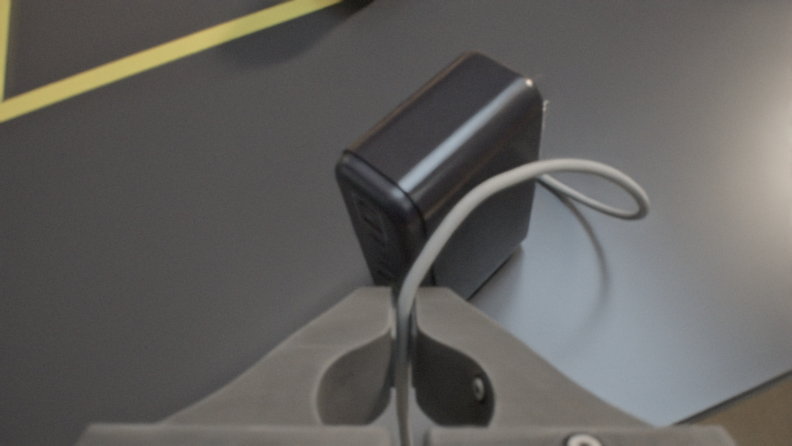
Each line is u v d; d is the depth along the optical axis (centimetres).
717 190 23.9
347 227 25.2
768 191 23.6
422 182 15.0
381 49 31.0
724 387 19.8
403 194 14.9
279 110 29.5
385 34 31.6
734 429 92.2
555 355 21.1
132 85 32.0
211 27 33.9
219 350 22.9
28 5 37.8
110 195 27.9
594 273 22.6
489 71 16.7
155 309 24.2
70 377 23.0
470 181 15.8
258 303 23.8
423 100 16.4
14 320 24.8
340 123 28.5
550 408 9.6
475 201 13.3
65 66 33.7
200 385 22.2
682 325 21.1
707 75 27.3
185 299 24.3
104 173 28.7
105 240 26.5
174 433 7.6
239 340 23.0
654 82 27.5
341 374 11.4
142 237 26.3
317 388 10.1
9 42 35.8
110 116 30.9
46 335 24.2
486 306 22.5
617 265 22.7
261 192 26.8
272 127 28.9
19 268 26.3
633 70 28.0
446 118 15.9
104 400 22.3
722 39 28.4
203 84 31.3
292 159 27.7
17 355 23.9
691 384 20.0
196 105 30.5
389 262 18.4
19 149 30.5
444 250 17.3
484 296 22.7
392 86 29.4
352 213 17.5
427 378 12.4
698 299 21.5
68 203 28.0
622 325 21.4
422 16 32.0
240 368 22.4
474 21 31.3
